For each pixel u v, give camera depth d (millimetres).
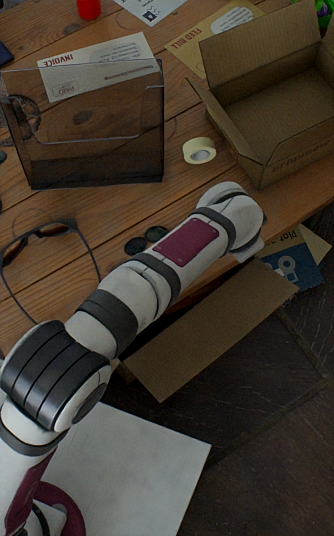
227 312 1428
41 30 1284
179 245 572
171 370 1359
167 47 1235
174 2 1295
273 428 1556
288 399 1590
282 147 938
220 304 1454
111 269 1015
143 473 911
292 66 1145
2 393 990
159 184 1085
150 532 865
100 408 968
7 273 1025
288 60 1121
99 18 1289
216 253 600
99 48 1246
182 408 1605
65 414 440
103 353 476
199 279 995
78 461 928
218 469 1515
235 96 1138
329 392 1589
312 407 1573
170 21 1270
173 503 885
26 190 1099
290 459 1511
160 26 1265
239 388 1618
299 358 1642
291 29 1085
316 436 1534
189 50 1226
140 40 1249
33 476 510
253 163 1030
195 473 905
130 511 884
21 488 510
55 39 1268
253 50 1076
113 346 484
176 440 933
